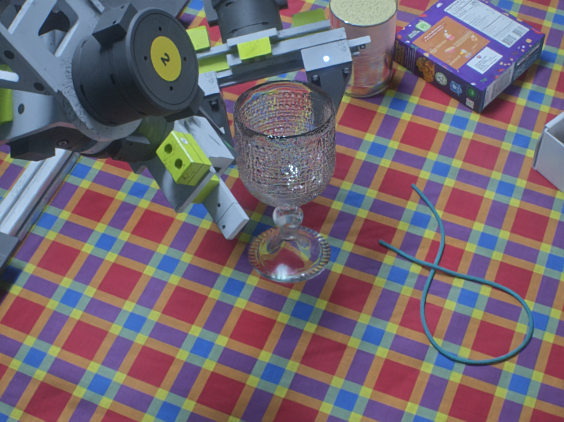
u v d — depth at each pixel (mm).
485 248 969
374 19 1020
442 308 927
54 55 552
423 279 948
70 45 555
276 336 914
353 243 976
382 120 1077
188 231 990
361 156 1046
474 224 987
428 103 1091
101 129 566
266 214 1001
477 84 1056
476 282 944
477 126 1069
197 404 872
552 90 1101
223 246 978
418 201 1007
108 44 537
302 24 872
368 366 892
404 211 999
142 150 640
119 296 944
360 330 915
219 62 857
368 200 1009
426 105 1089
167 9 1145
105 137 568
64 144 605
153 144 659
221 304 936
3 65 578
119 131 579
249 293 943
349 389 878
